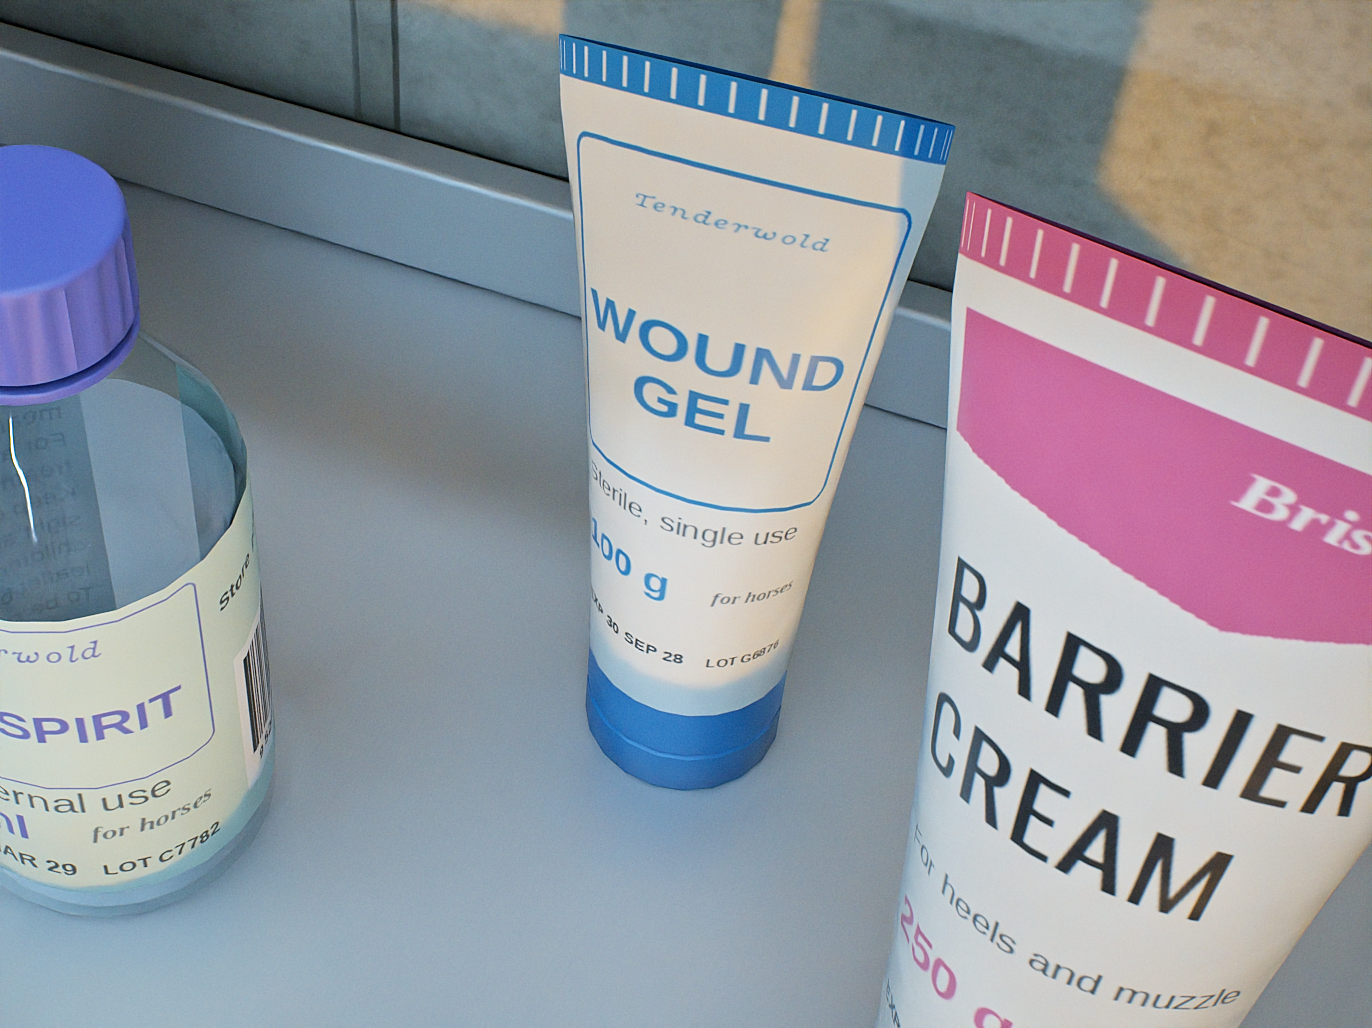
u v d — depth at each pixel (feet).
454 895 1.354
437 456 1.596
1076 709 0.943
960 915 1.047
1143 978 1.002
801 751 1.424
